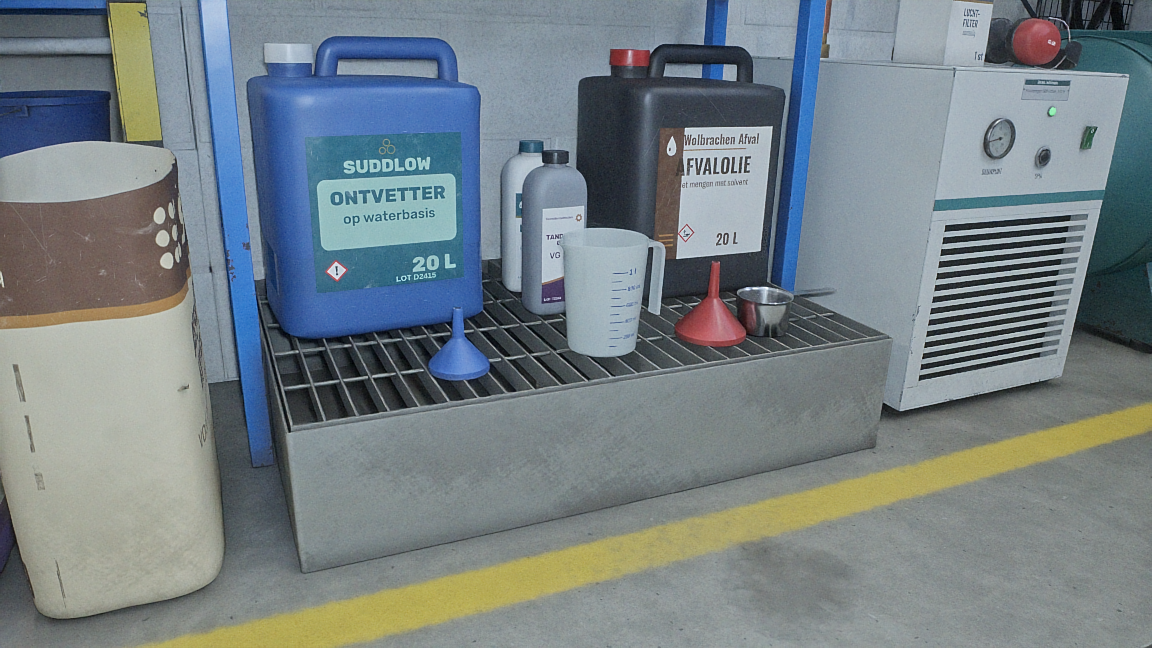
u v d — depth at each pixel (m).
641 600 0.877
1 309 0.697
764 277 1.375
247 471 1.111
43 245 0.692
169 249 0.761
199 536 0.843
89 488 0.771
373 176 1.049
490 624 0.834
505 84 1.432
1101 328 1.723
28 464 0.743
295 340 1.092
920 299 1.241
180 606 0.842
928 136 1.186
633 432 1.028
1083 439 1.266
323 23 1.280
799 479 1.131
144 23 1.175
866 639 0.824
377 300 1.104
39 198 0.972
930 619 0.855
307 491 0.872
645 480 1.061
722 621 0.847
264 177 1.072
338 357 1.454
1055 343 1.461
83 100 1.705
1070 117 1.255
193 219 1.293
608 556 0.951
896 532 1.011
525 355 1.068
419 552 0.948
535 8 1.410
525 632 0.824
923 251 1.221
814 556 0.960
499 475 0.966
